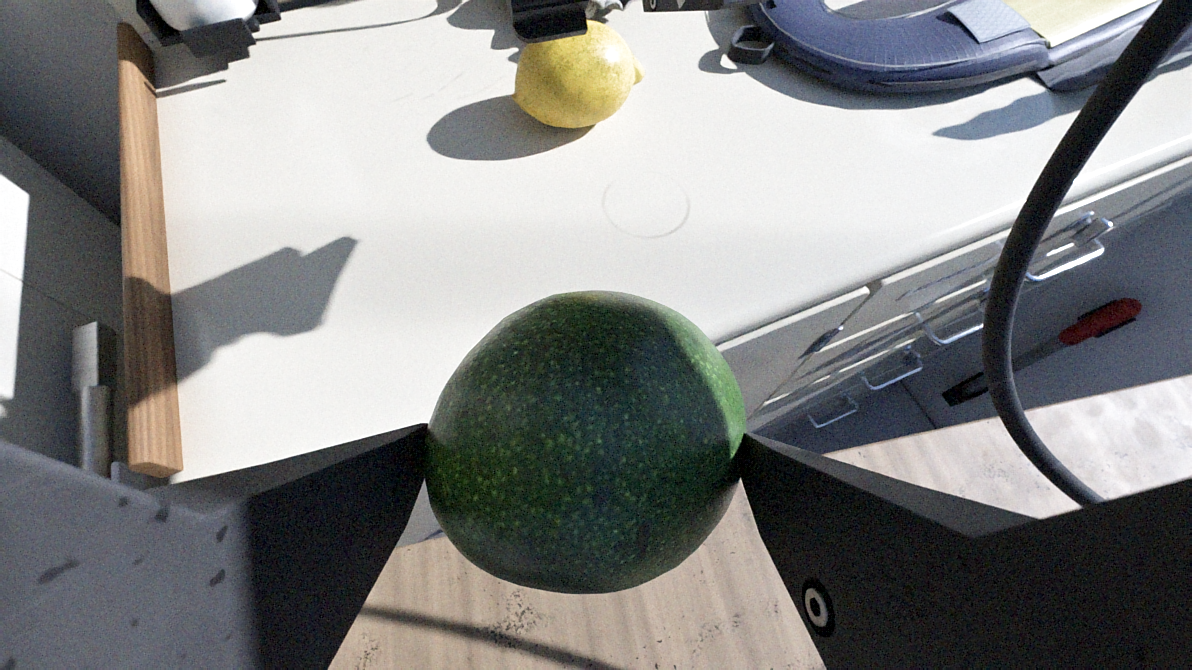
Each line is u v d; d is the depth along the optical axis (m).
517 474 0.080
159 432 0.283
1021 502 0.318
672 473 0.085
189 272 0.351
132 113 0.384
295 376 0.317
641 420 0.085
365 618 0.288
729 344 0.375
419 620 0.288
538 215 0.375
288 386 0.314
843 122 0.420
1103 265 0.773
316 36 0.468
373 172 0.393
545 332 0.094
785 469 0.089
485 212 0.376
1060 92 0.438
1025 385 0.955
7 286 0.429
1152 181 0.466
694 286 0.348
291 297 0.342
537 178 0.391
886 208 0.380
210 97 0.430
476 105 0.427
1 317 0.413
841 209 0.379
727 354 0.387
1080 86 0.430
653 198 0.383
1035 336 0.906
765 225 0.372
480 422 0.086
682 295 0.345
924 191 0.387
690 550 0.097
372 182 0.389
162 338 0.316
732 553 0.304
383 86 0.437
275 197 0.381
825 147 0.407
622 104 0.397
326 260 0.356
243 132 0.412
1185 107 0.431
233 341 0.327
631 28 0.475
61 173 0.607
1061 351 0.874
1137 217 0.598
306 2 0.509
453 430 0.089
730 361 0.408
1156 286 0.722
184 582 0.051
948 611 0.056
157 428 0.282
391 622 0.287
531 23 0.193
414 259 0.357
